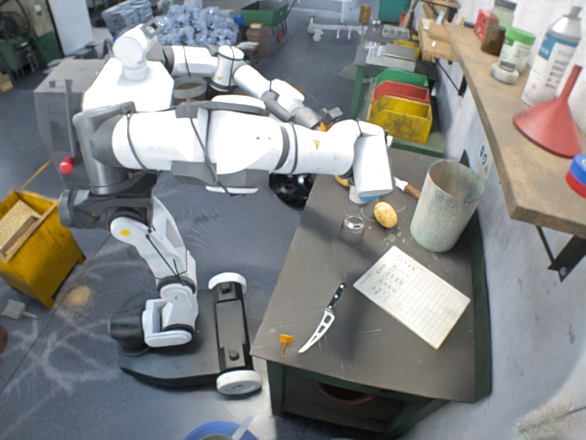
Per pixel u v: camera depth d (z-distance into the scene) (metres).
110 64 0.721
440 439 0.877
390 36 2.864
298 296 0.962
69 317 1.713
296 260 1.052
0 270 1.604
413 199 1.265
